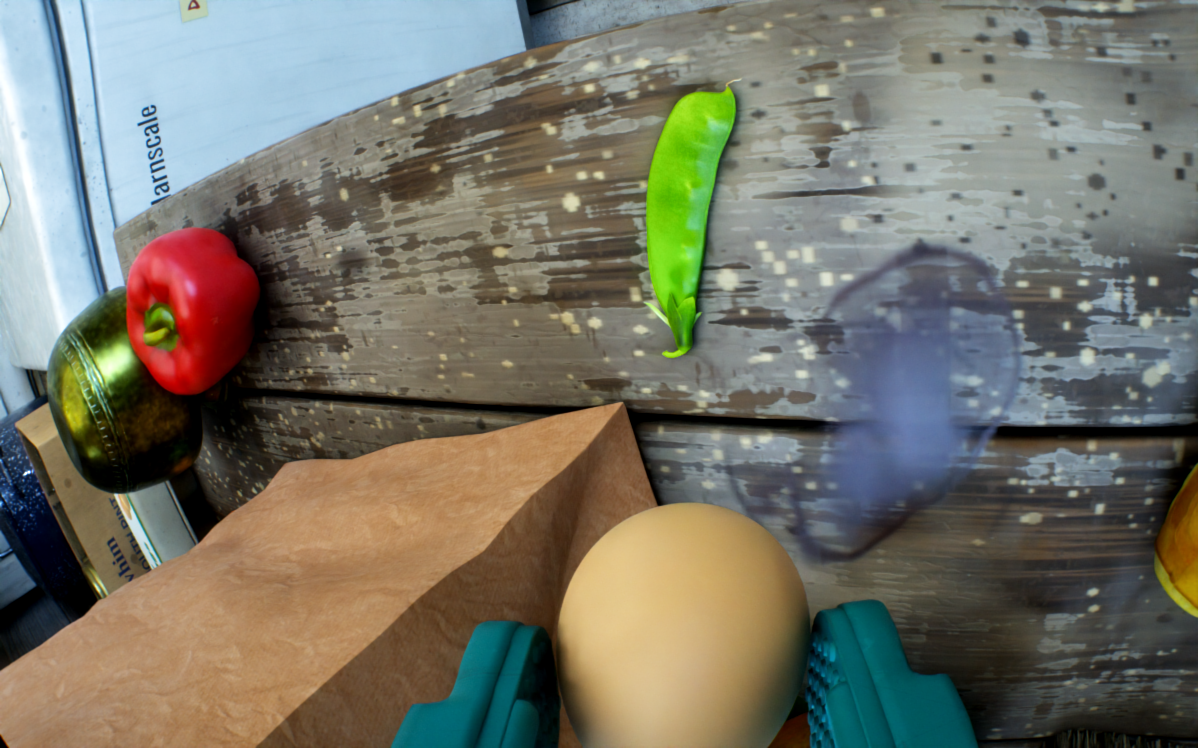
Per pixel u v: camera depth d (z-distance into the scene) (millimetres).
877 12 157
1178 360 146
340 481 318
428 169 251
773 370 219
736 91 187
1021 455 187
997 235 167
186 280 280
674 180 203
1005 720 226
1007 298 172
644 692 86
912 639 234
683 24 185
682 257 213
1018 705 220
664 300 222
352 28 728
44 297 453
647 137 206
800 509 235
